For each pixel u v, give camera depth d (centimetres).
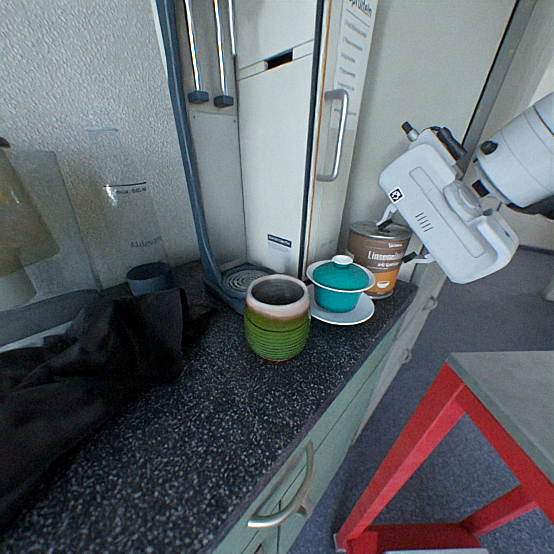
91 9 31.1
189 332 29.6
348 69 27.2
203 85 29.7
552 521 16.0
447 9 31.9
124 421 21.8
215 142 33.5
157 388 24.9
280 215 36.0
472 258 28.3
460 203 26.6
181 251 54.0
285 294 31.3
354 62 27.5
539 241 282.0
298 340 26.1
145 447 19.9
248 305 25.6
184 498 16.9
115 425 21.5
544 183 20.4
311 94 25.5
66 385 15.8
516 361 23.4
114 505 16.6
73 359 20.9
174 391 24.6
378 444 98.3
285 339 25.1
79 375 21.7
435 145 27.4
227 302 37.3
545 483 16.4
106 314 24.2
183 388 24.9
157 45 37.2
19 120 30.3
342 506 81.1
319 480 55.2
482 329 161.9
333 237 40.7
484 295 200.6
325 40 23.5
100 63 33.5
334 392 25.4
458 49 32.5
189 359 28.4
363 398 55.6
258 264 45.7
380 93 41.0
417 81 36.9
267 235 40.2
